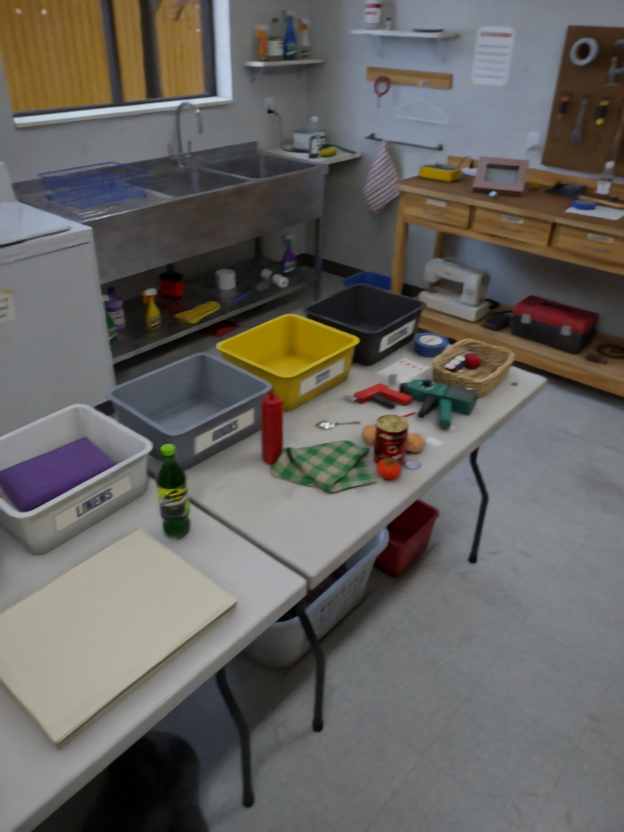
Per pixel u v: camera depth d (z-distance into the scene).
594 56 3.205
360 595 2.223
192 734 1.830
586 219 3.058
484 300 4.111
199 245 3.431
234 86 3.992
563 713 1.906
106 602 1.233
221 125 4.024
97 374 3.033
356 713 1.894
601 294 3.698
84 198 3.130
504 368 1.996
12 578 1.320
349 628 2.151
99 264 3.020
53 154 3.300
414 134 4.068
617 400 3.437
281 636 1.883
